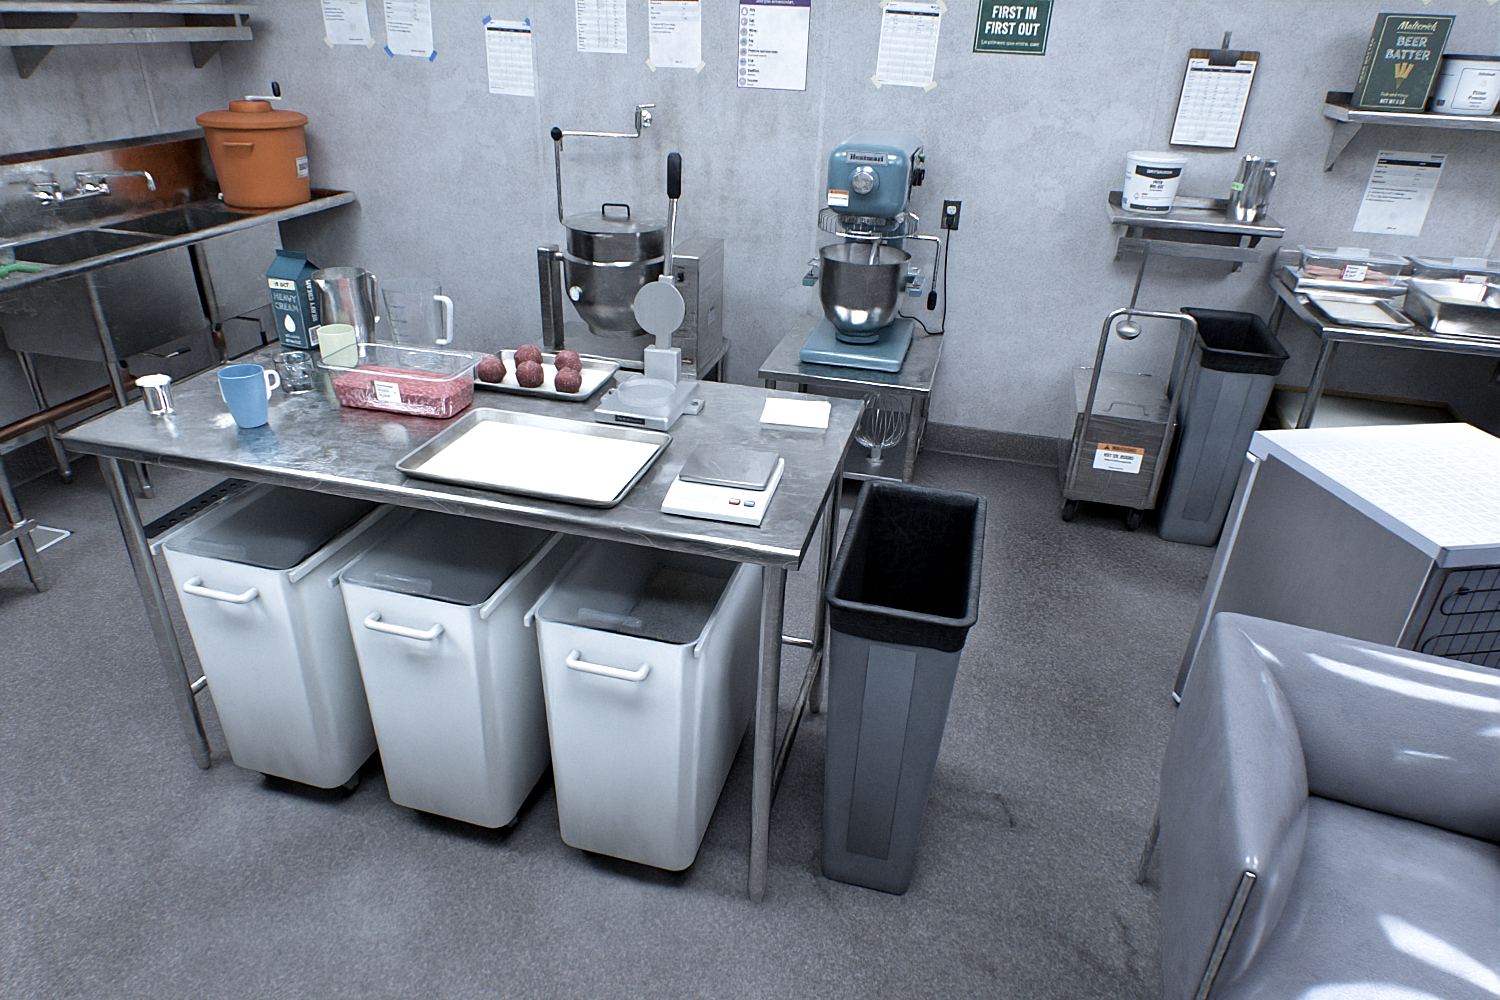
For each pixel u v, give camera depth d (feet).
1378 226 11.258
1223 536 8.052
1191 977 4.610
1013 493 12.766
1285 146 11.139
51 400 12.255
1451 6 10.183
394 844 7.122
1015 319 12.814
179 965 6.179
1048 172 11.902
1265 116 11.055
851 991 6.187
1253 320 11.749
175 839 7.089
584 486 5.826
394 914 6.580
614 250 11.776
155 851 6.985
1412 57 9.919
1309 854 5.289
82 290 10.460
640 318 6.963
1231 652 5.615
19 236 11.298
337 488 5.850
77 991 5.995
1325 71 10.718
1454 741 5.374
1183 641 9.839
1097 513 12.334
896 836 6.578
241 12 12.816
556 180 12.252
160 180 13.076
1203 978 4.544
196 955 6.248
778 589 5.492
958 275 12.744
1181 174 11.008
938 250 12.023
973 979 6.296
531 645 6.751
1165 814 6.040
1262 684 5.440
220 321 12.286
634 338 13.672
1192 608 10.403
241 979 6.108
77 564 10.383
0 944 6.267
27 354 11.201
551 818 7.403
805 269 13.233
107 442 6.186
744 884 6.912
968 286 12.776
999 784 7.907
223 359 14.172
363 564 6.428
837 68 11.979
